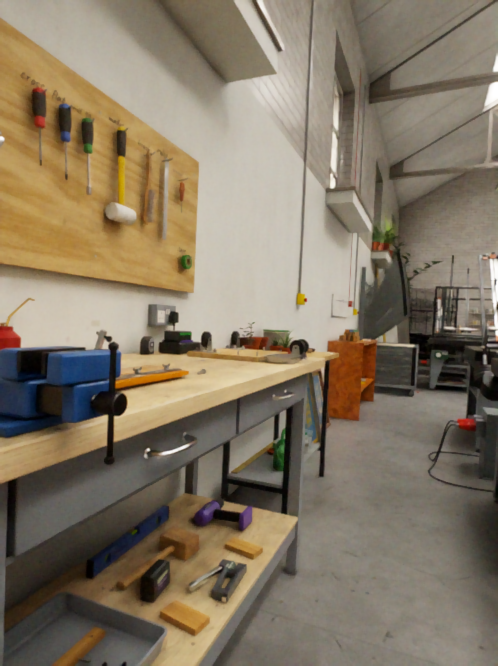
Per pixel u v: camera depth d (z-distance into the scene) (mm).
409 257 13931
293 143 3433
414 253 13874
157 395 794
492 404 3761
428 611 1633
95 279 1489
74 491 626
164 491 1964
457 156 11663
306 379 1819
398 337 9855
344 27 4934
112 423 501
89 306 1470
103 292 1529
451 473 3220
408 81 7270
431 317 13050
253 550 1502
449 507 2601
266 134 2888
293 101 3377
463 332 9623
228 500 2560
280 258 3289
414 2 5604
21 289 1222
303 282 3916
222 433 1079
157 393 815
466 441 4173
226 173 2371
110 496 700
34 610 1104
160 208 1764
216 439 1049
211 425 1020
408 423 4850
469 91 8496
